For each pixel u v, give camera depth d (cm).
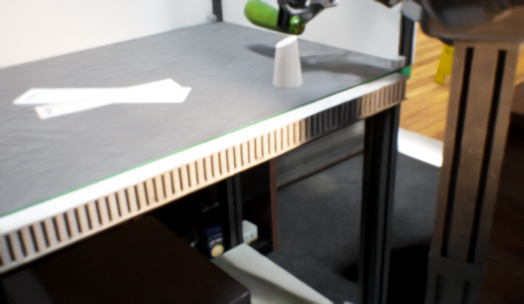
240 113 81.7
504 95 53.8
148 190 66.0
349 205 227.0
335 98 86.5
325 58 105.8
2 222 57.4
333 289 180.1
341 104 85.2
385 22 101.5
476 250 62.1
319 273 187.9
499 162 56.8
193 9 135.9
